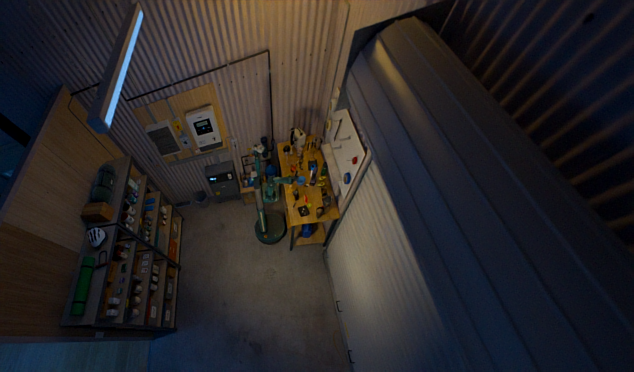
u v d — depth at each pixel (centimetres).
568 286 42.8
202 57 218.1
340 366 261.3
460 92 65.7
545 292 44.1
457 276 57.0
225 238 379.2
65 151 227.3
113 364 344.5
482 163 56.5
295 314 298.4
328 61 222.2
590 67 53.7
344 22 178.0
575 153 57.2
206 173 343.8
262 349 292.7
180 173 368.2
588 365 39.1
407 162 71.8
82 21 190.6
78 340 215.6
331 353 269.0
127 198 279.3
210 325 325.6
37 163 197.2
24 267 176.7
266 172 329.4
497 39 71.7
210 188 405.5
